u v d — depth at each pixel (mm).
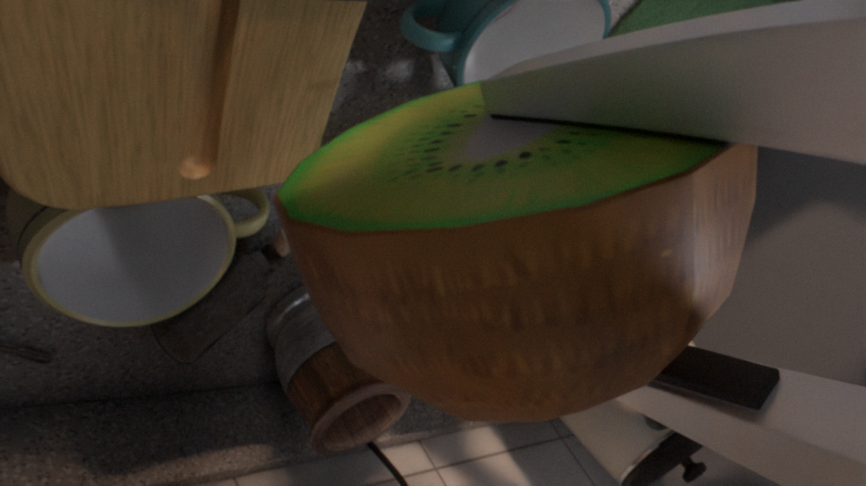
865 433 86
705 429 95
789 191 713
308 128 215
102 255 245
